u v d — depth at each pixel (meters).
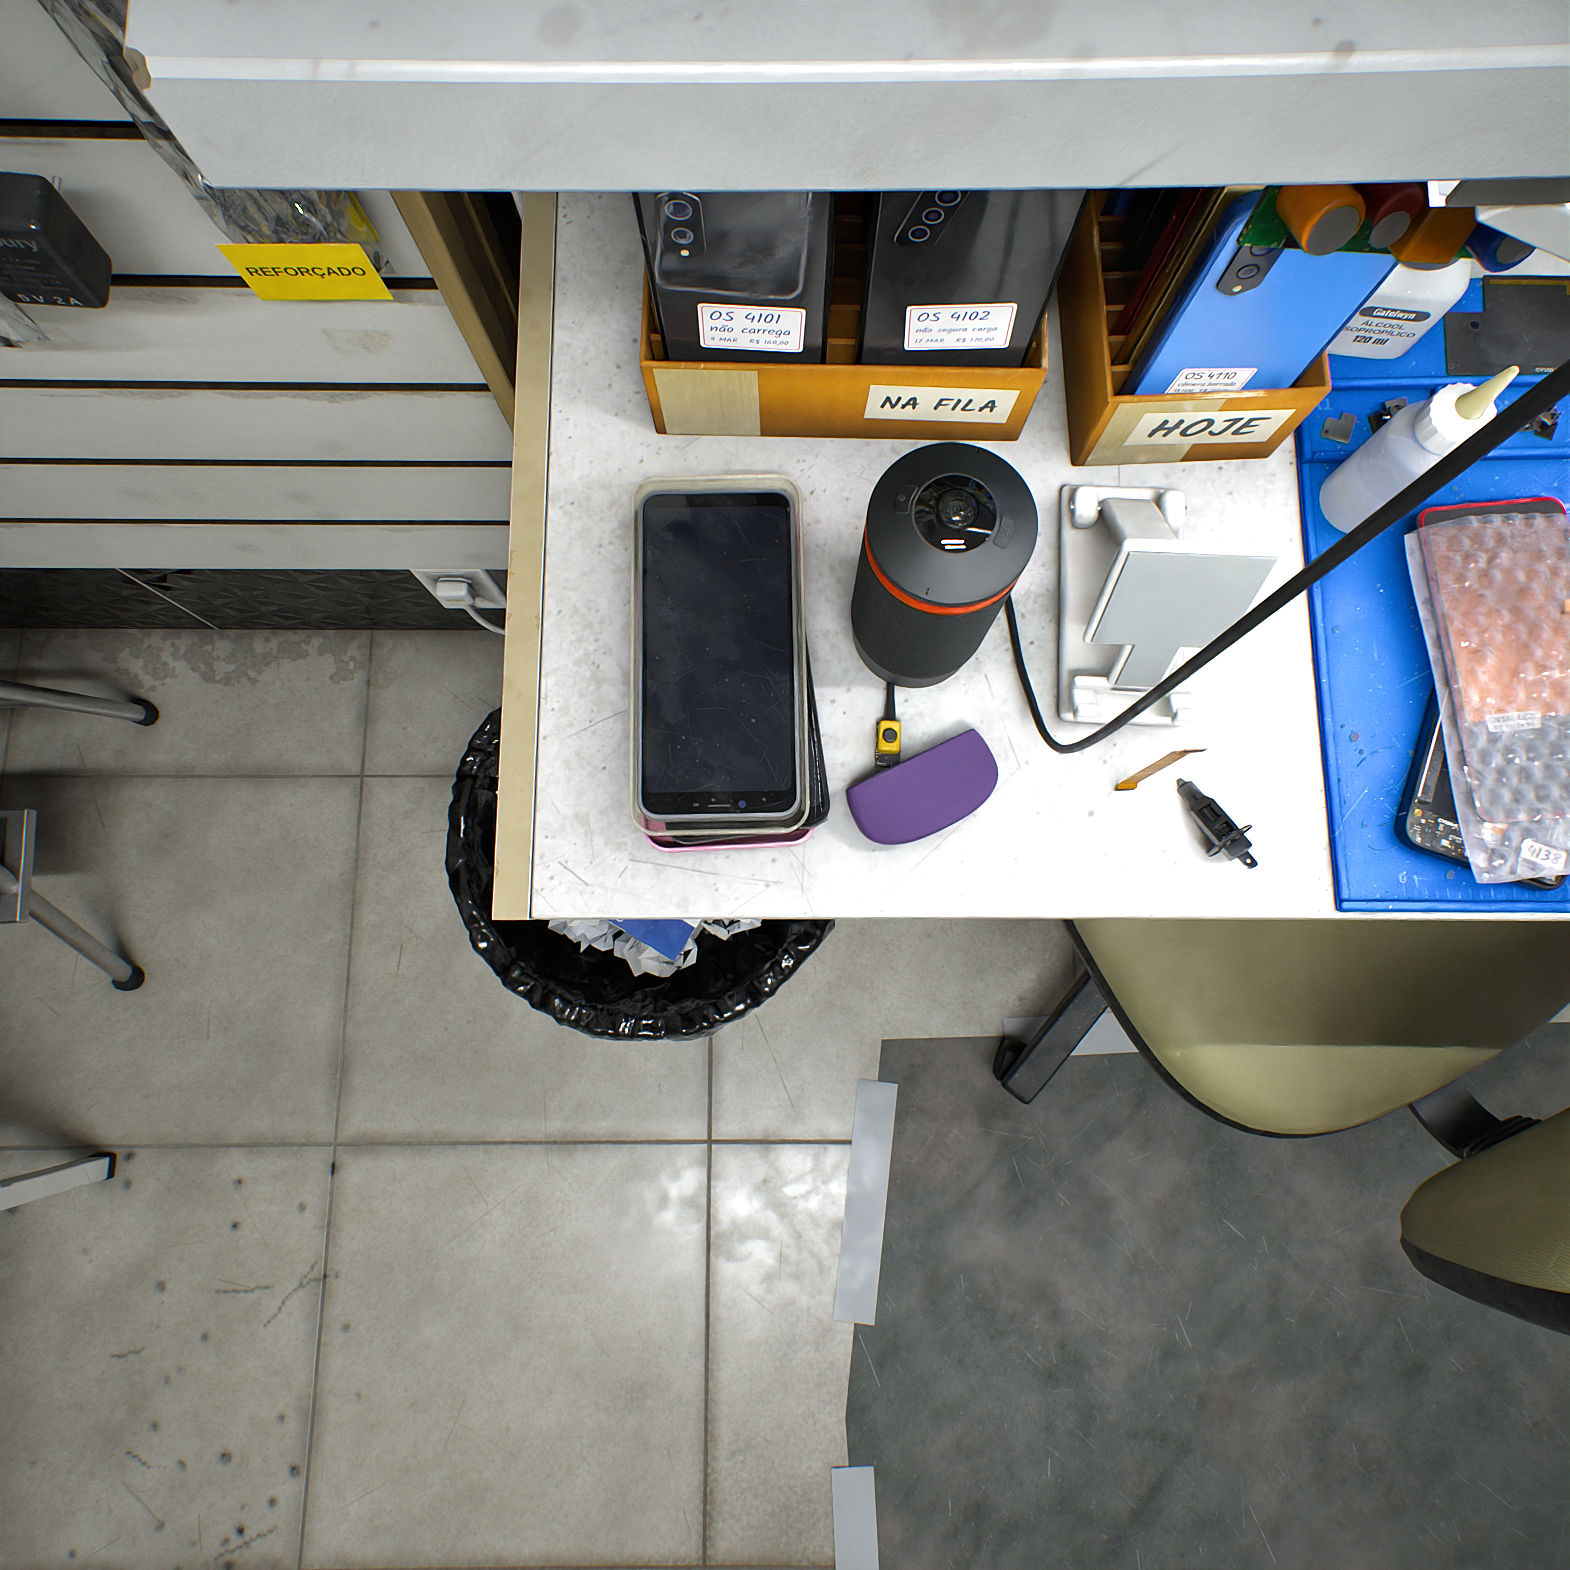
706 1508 1.237
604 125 0.121
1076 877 0.516
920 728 0.529
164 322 0.634
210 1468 1.248
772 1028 1.330
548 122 0.121
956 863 0.517
